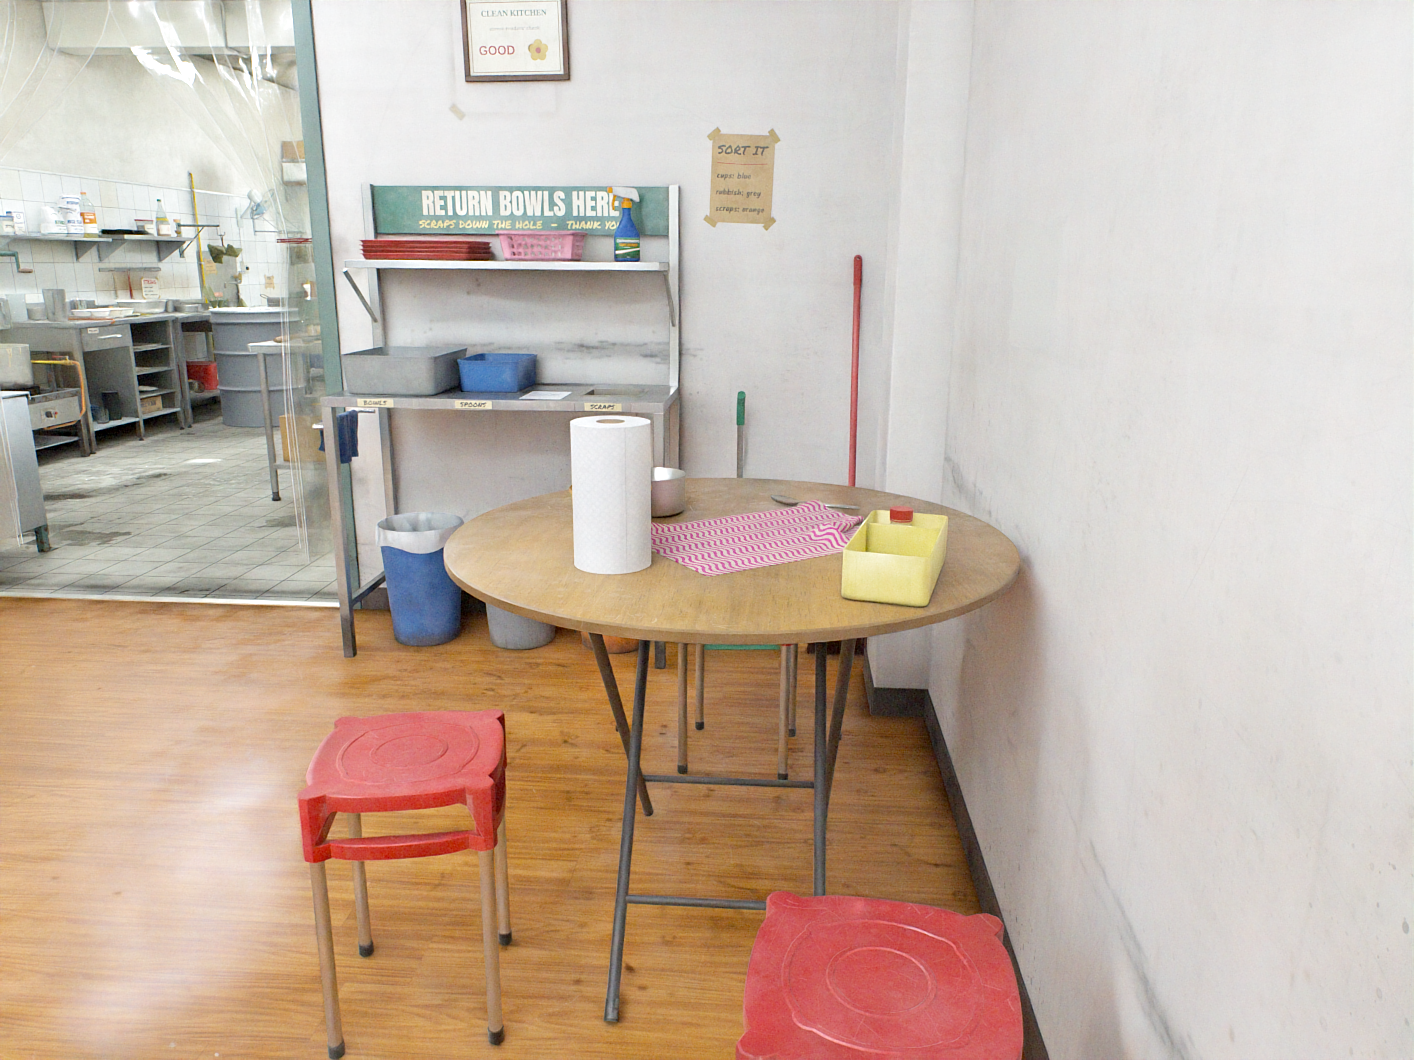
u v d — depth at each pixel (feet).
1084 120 4.854
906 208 8.331
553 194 10.794
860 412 11.234
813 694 9.927
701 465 11.514
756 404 11.293
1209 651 3.290
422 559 10.737
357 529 12.005
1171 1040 3.515
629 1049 5.432
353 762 5.299
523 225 10.898
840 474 11.428
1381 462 2.372
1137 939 3.866
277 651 10.894
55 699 9.665
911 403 8.734
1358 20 2.518
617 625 4.487
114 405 22.614
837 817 7.726
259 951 6.175
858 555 4.746
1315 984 2.599
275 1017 5.639
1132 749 3.975
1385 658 2.336
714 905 5.829
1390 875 2.296
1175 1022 3.485
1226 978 3.105
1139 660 3.924
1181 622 3.525
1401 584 2.283
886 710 9.452
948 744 8.204
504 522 6.207
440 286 11.206
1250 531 3.025
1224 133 3.280
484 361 10.319
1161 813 3.660
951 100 8.099
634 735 6.295
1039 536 5.491
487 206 10.874
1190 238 3.535
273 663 10.570
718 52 10.396
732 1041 5.495
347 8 10.539
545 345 11.291
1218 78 3.337
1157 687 3.731
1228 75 3.261
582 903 6.664
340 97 10.770
